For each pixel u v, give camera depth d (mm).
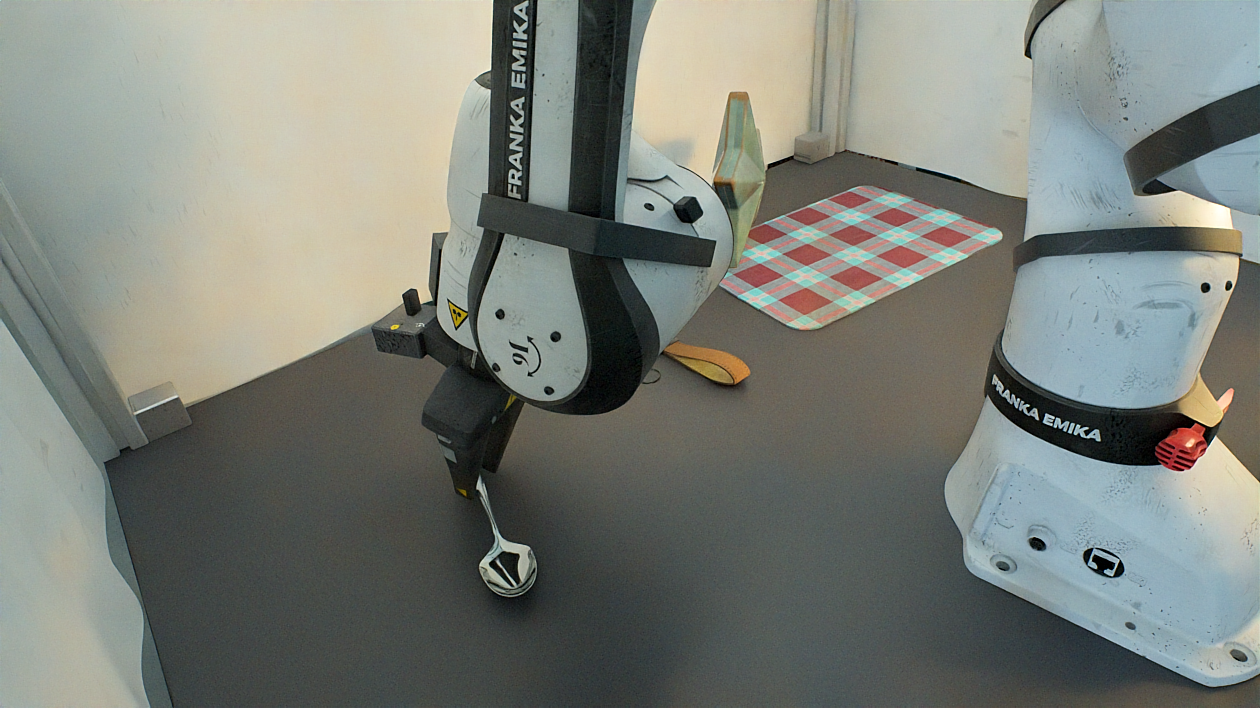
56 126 624
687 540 577
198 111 684
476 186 431
